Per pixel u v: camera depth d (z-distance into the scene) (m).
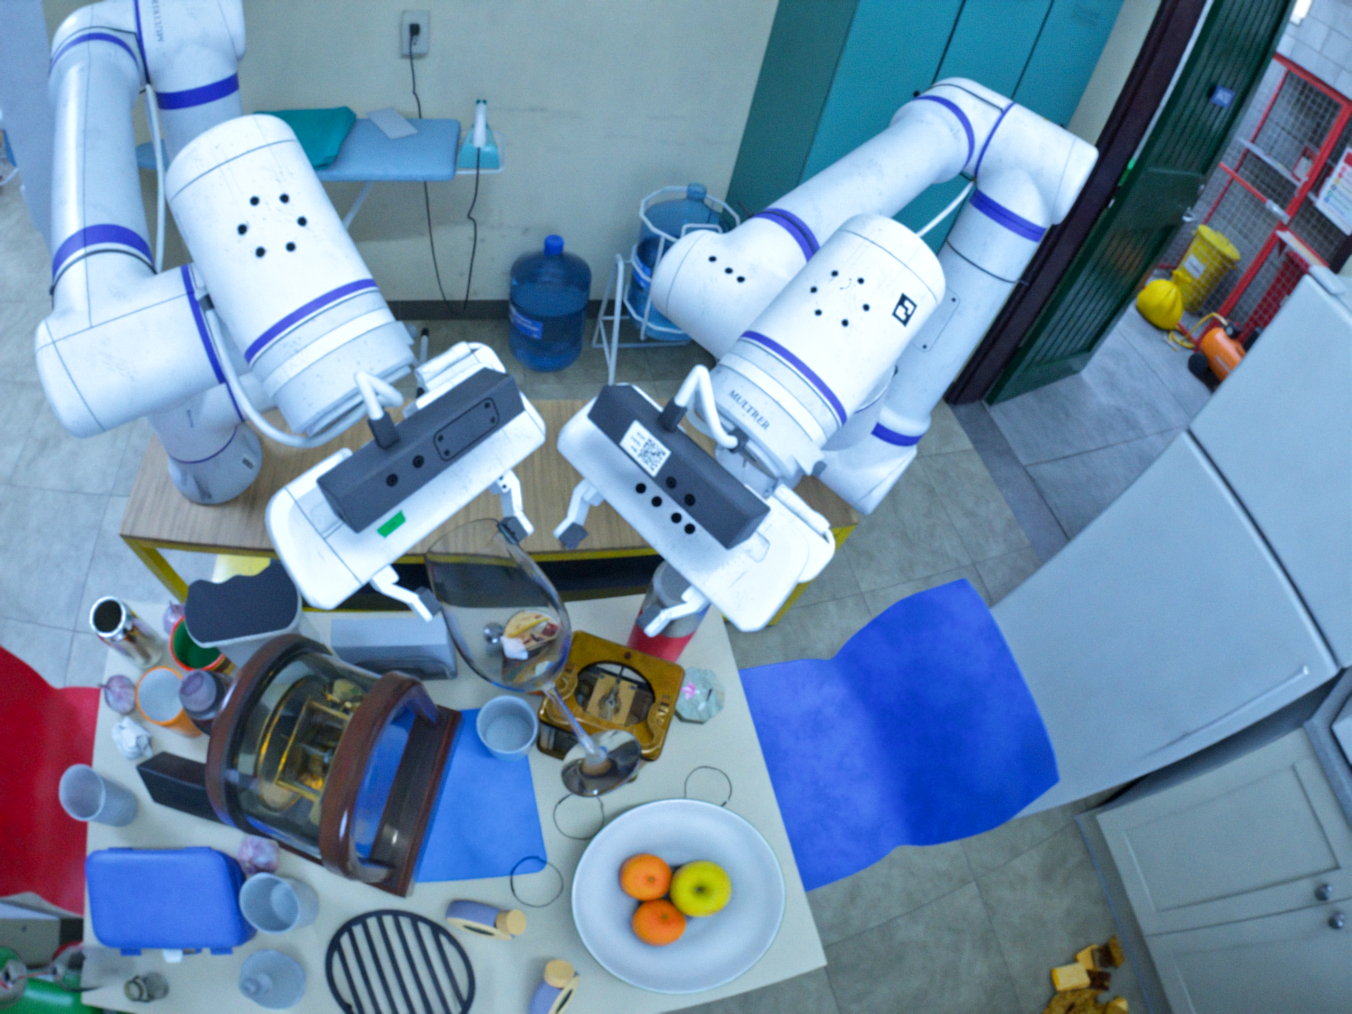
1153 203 1.955
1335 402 0.629
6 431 1.409
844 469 1.076
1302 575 0.641
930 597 0.960
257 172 0.327
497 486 0.413
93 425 0.341
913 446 1.051
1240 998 0.488
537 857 0.582
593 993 0.457
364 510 0.285
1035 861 1.113
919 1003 0.825
